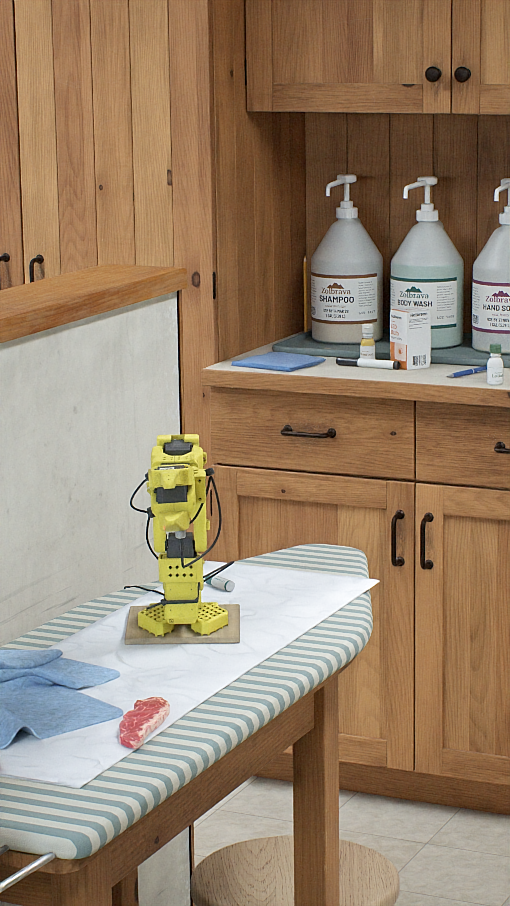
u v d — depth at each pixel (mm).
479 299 4464
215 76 4332
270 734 2536
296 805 2693
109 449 3078
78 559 3020
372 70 4342
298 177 4743
